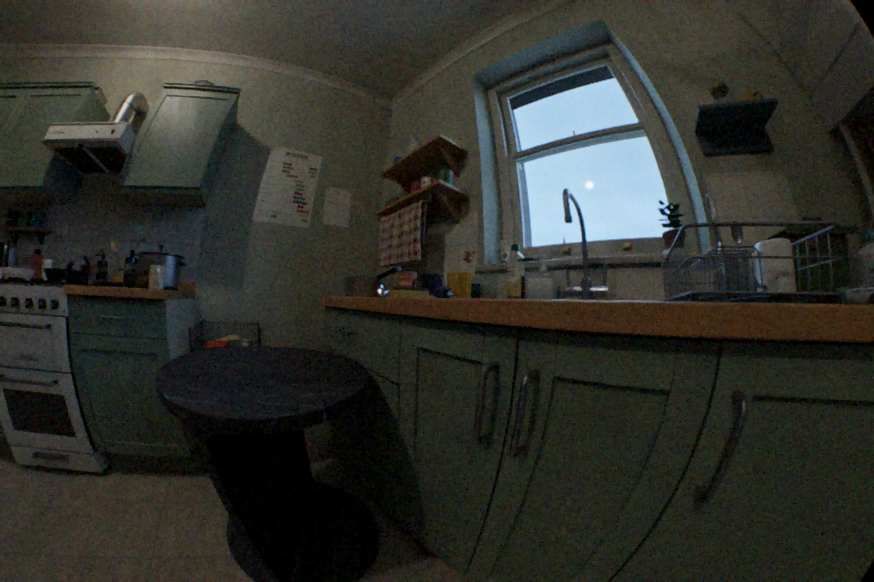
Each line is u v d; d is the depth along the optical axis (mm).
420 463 505
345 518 636
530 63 898
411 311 502
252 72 971
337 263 1665
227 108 762
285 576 261
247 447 371
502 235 1222
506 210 1202
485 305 362
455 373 440
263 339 1322
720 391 99
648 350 189
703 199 338
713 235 328
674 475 116
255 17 517
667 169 522
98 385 269
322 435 1074
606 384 233
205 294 1059
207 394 302
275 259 1372
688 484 94
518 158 1153
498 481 329
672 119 348
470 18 808
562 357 281
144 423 416
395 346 581
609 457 205
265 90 1101
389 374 599
